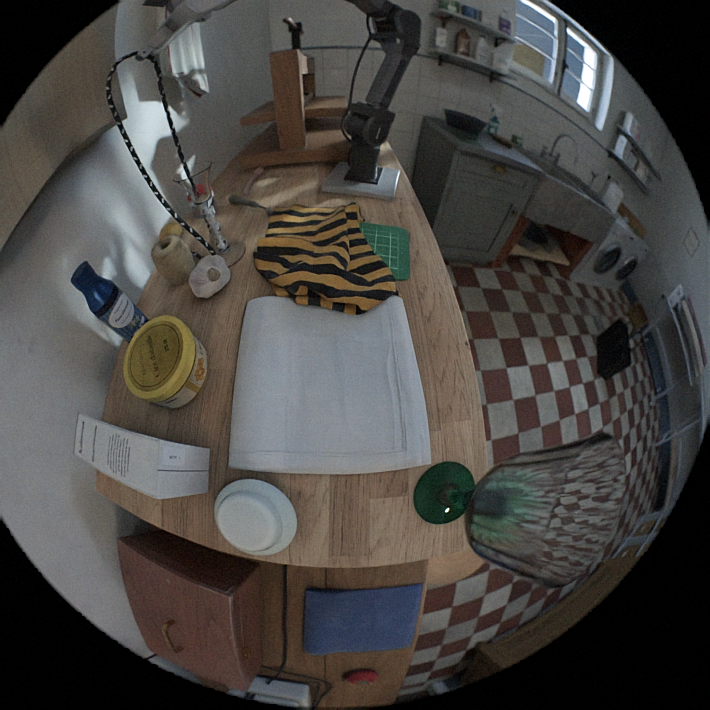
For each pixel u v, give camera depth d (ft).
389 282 1.076
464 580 1.889
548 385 3.611
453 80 2.806
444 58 2.381
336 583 0.750
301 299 1.041
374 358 0.941
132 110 0.692
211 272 1.031
